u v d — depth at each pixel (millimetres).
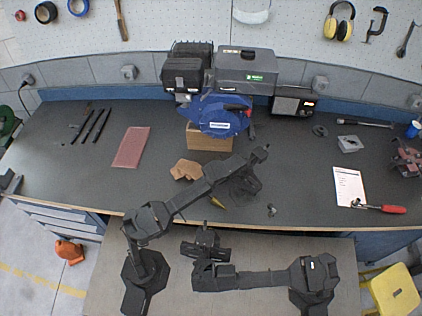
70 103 1352
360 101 1211
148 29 992
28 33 975
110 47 1072
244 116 864
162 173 1019
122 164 1035
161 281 875
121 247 966
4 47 1049
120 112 1277
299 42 977
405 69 963
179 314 803
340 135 1168
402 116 1211
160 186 978
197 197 626
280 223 873
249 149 1102
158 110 1279
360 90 1152
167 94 1306
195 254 659
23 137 1175
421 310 1253
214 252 663
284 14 882
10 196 971
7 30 960
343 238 980
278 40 986
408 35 802
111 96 1339
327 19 864
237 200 938
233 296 847
